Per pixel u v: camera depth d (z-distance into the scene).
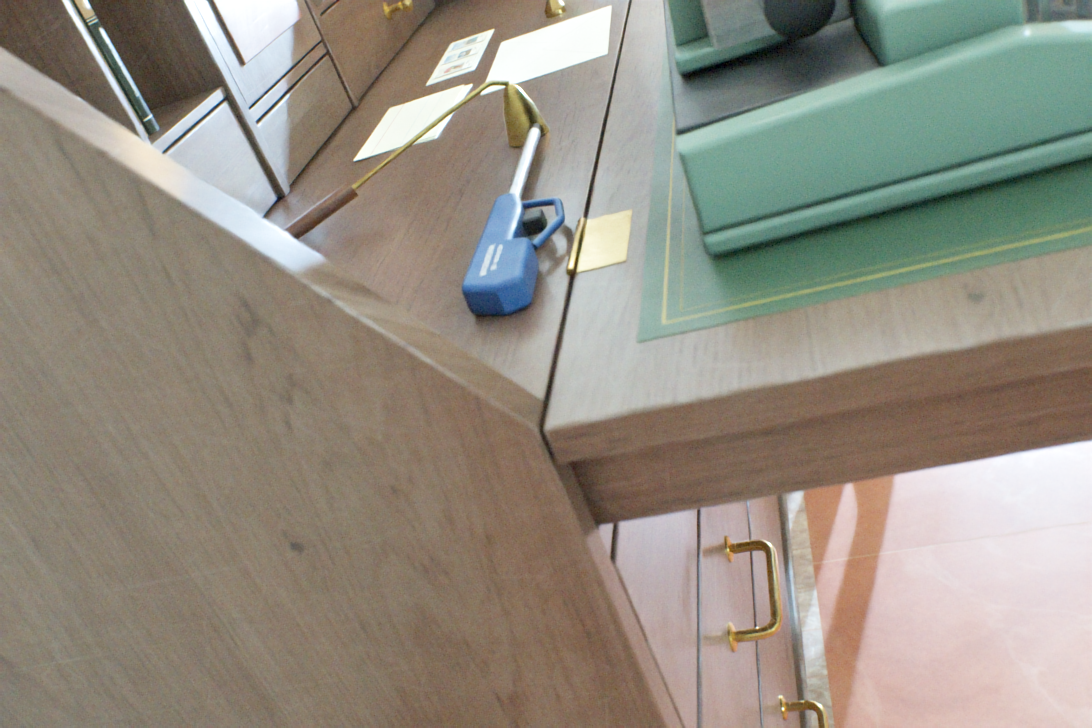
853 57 0.463
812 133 0.435
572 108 0.747
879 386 0.376
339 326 0.393
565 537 0.439
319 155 0.882
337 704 0.526
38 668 0.543
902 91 0.422
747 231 0.462
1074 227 0.400
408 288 0.572
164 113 0.748
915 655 1.148
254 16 0.823
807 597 1.271
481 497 0.432
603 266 0.511
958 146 0.433
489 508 0.435
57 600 0.509
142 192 0.371
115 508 0.466
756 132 0.437
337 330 0.394
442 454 0.422
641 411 0.397
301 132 0.865
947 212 0.442
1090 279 0.369
